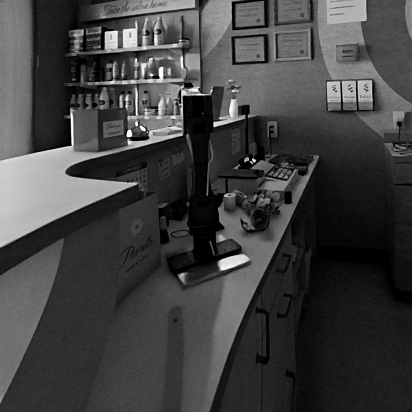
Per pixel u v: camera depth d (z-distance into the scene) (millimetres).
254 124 2232
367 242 1998
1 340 411
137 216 694
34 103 2193
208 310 596
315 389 1239
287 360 1014
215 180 1555
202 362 507
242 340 624
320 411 1199
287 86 2178
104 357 554
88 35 2394
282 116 2180
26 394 419
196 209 784
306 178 1544
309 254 1658
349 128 2057
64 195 472
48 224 377
